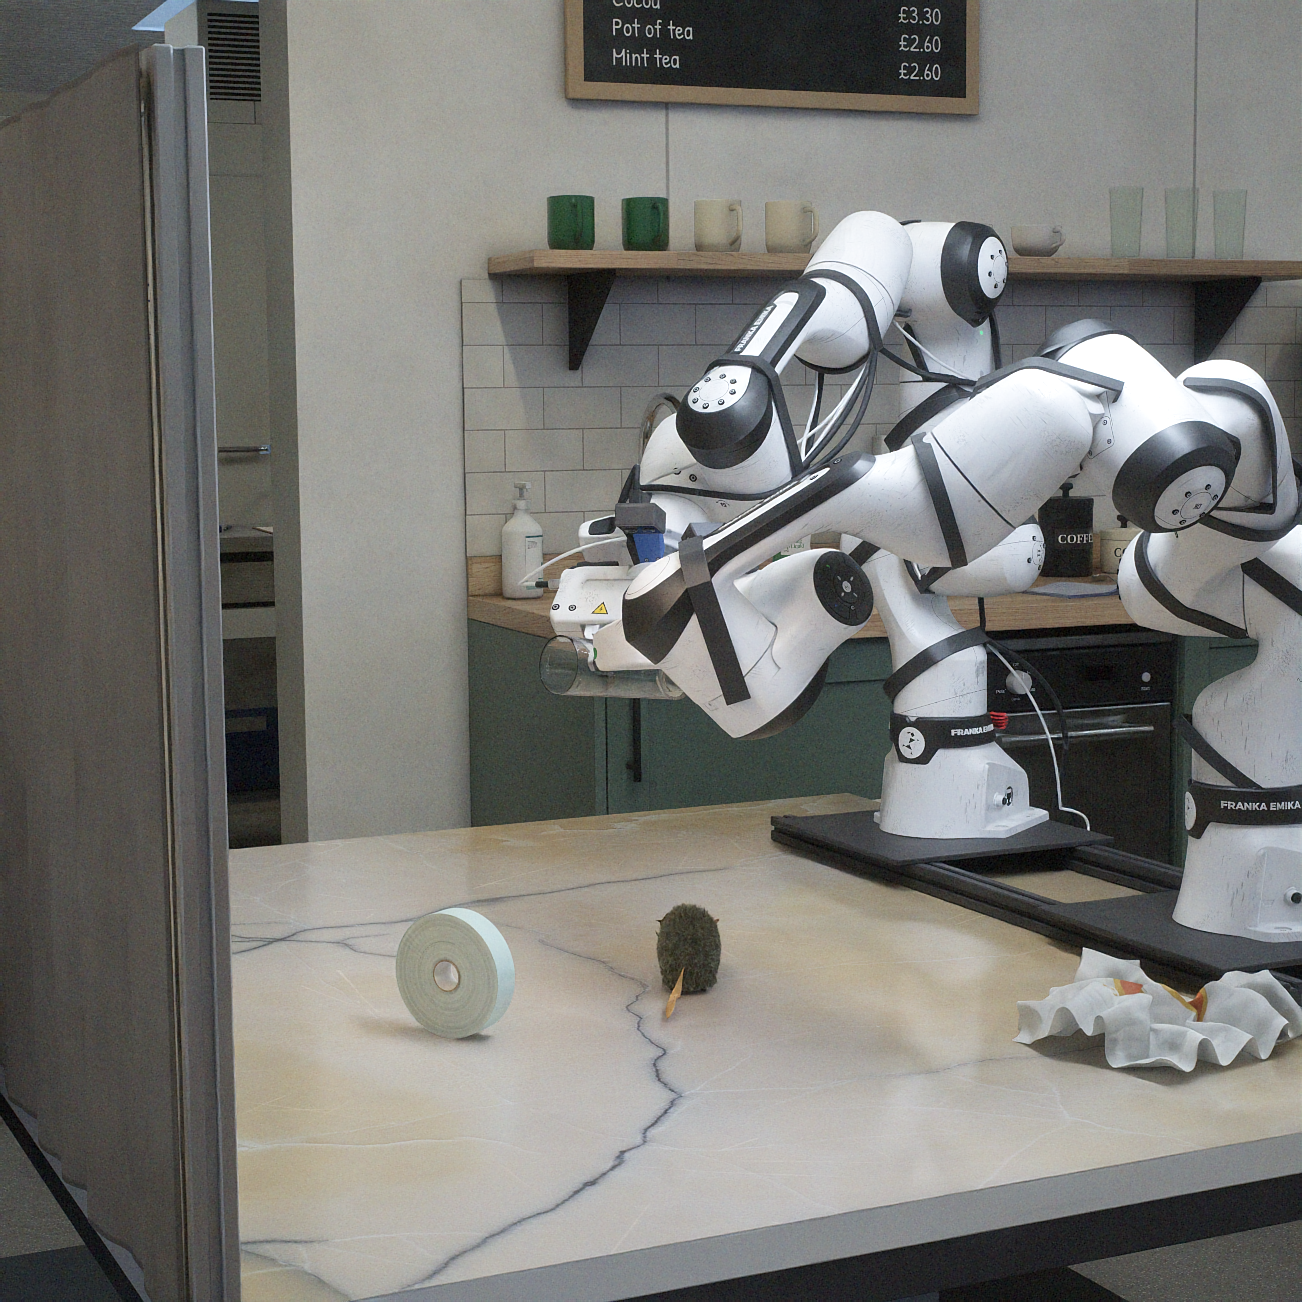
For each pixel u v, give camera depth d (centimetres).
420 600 422.4
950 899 258.9
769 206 426.1
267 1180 169.6
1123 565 230.8
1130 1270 340.6
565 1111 185.2
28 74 1243.1
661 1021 211.4
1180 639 413.1
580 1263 153.4
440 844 295.9
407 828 425.5
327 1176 170.3
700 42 430.3
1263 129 482.0
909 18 446.1
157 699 138.8
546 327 425.8
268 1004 218.7
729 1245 158.0
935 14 448.1
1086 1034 205.7
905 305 268.4
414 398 418.4
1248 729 225.4
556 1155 174.5
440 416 420.6
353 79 408.7
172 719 139.3
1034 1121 181.4
